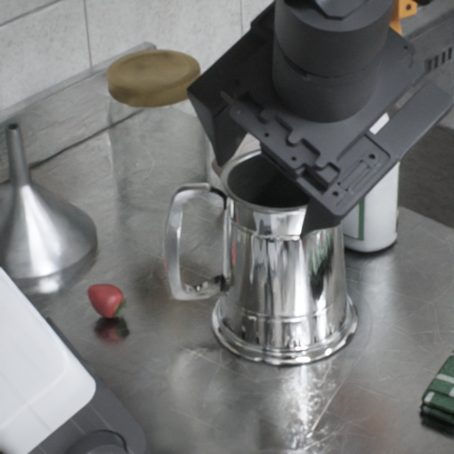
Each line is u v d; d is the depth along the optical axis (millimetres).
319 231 825
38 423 577
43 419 578
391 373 851
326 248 836
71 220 975
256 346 866
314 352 865
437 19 1380
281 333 857
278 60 634
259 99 670
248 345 869
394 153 677
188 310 919
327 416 818
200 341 888
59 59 1099
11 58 1057
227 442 801
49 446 588
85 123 1126
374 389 838
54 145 1107
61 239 960
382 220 953
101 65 1127
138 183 1069
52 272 950
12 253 949
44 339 567
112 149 1119
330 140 662
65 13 1084
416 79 679
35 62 1080
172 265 874
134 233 1006
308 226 717
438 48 1401
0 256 950
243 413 824
